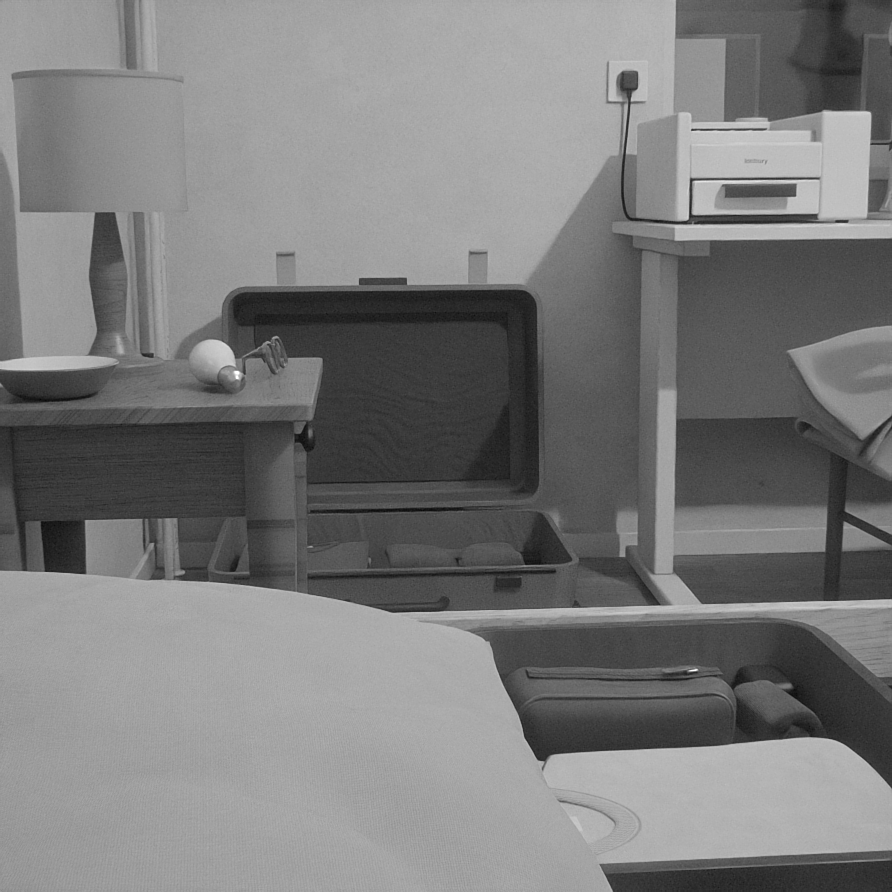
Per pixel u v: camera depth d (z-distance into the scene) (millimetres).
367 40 2923
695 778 1055
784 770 1063
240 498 1539
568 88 2967
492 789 296
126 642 340
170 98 1680
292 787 276
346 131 2953
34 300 2033
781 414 2939
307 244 2989
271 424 1511
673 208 2575
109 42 2700
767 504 3156
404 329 3003
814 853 920
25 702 295
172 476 1530
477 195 2994
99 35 2595
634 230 2763
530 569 2465
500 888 267
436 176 2981
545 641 1314
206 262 2982
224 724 299
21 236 1962
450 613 1488
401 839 272
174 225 2964
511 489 3035
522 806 297
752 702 1225
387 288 2893
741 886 841
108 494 1529
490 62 2947
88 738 286
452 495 2994
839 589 2870
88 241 2450
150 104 1652
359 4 2909
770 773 1060
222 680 328
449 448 3019
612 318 3059
